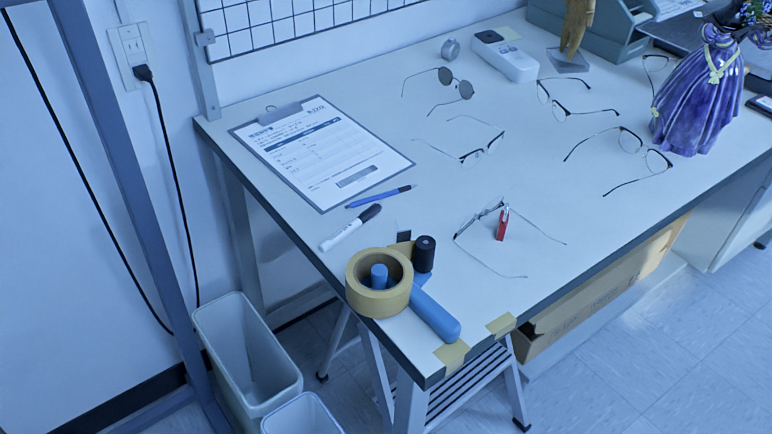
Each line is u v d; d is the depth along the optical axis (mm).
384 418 1357
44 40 992
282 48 1284
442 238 997
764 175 1655
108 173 1203
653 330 1956
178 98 1201
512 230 1018
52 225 1196
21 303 1258
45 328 1334
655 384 1809
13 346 1310
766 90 1350
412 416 967
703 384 1816
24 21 959
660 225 1059
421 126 1238
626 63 1465
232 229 1429
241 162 1128
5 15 846
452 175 1122
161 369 1658
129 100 1140
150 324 1528
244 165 1122
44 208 1164
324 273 956
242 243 1457
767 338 1952
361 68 1405
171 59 1144
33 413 1462
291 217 1022
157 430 1646
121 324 1466
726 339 1942
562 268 957
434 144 1193
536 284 930
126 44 1068
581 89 1369
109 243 1304
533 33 1570
